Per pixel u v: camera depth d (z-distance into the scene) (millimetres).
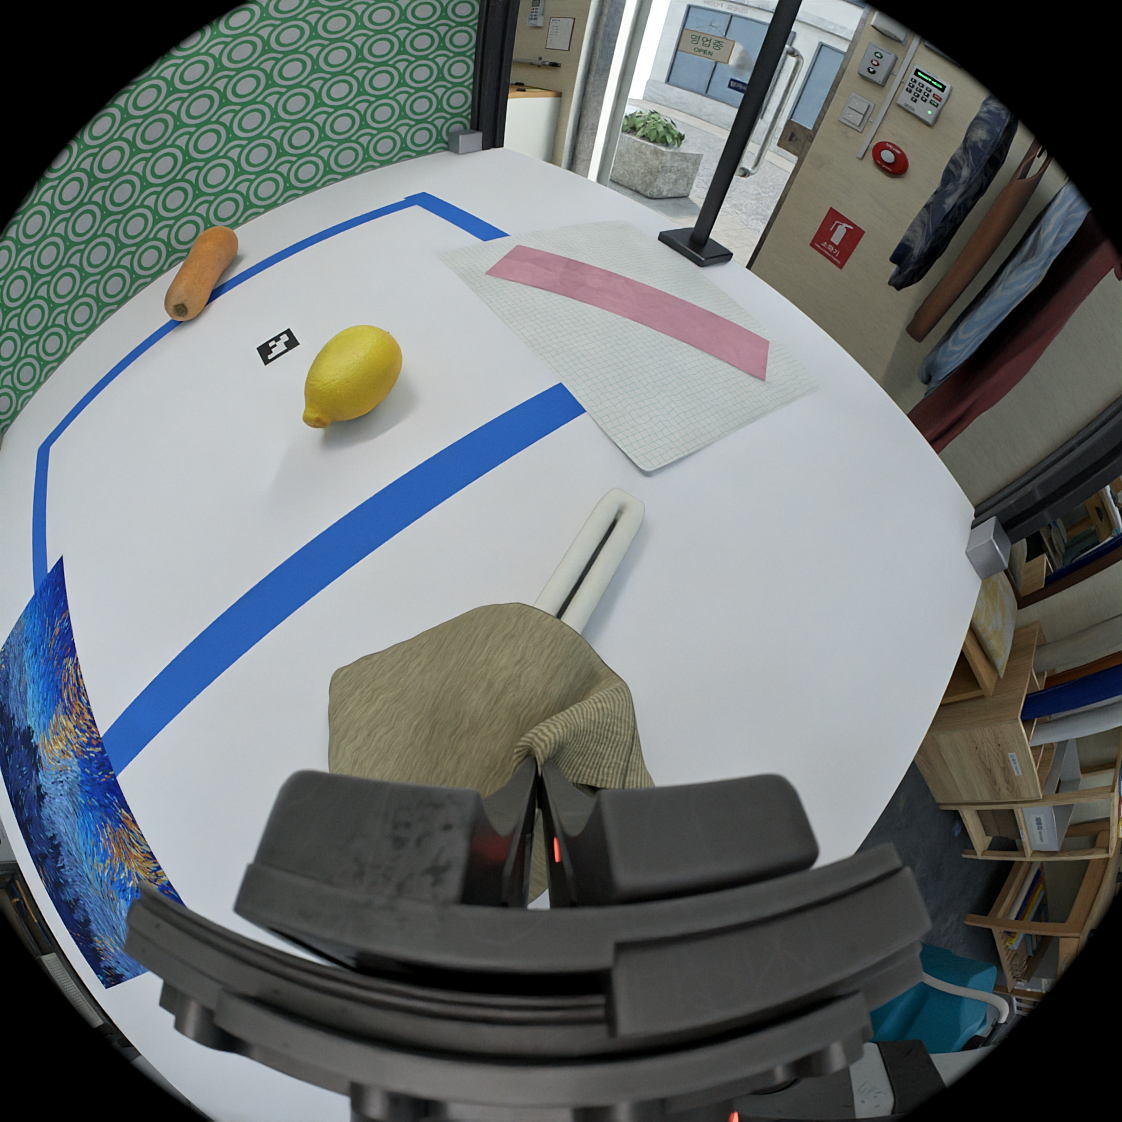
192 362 246
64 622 164
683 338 296
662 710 204
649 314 301
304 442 230
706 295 326
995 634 735
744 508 249
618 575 225
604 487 241
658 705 204
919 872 945
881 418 309
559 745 137
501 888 50
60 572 173
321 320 268
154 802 146
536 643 172
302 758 174
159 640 179
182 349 251
